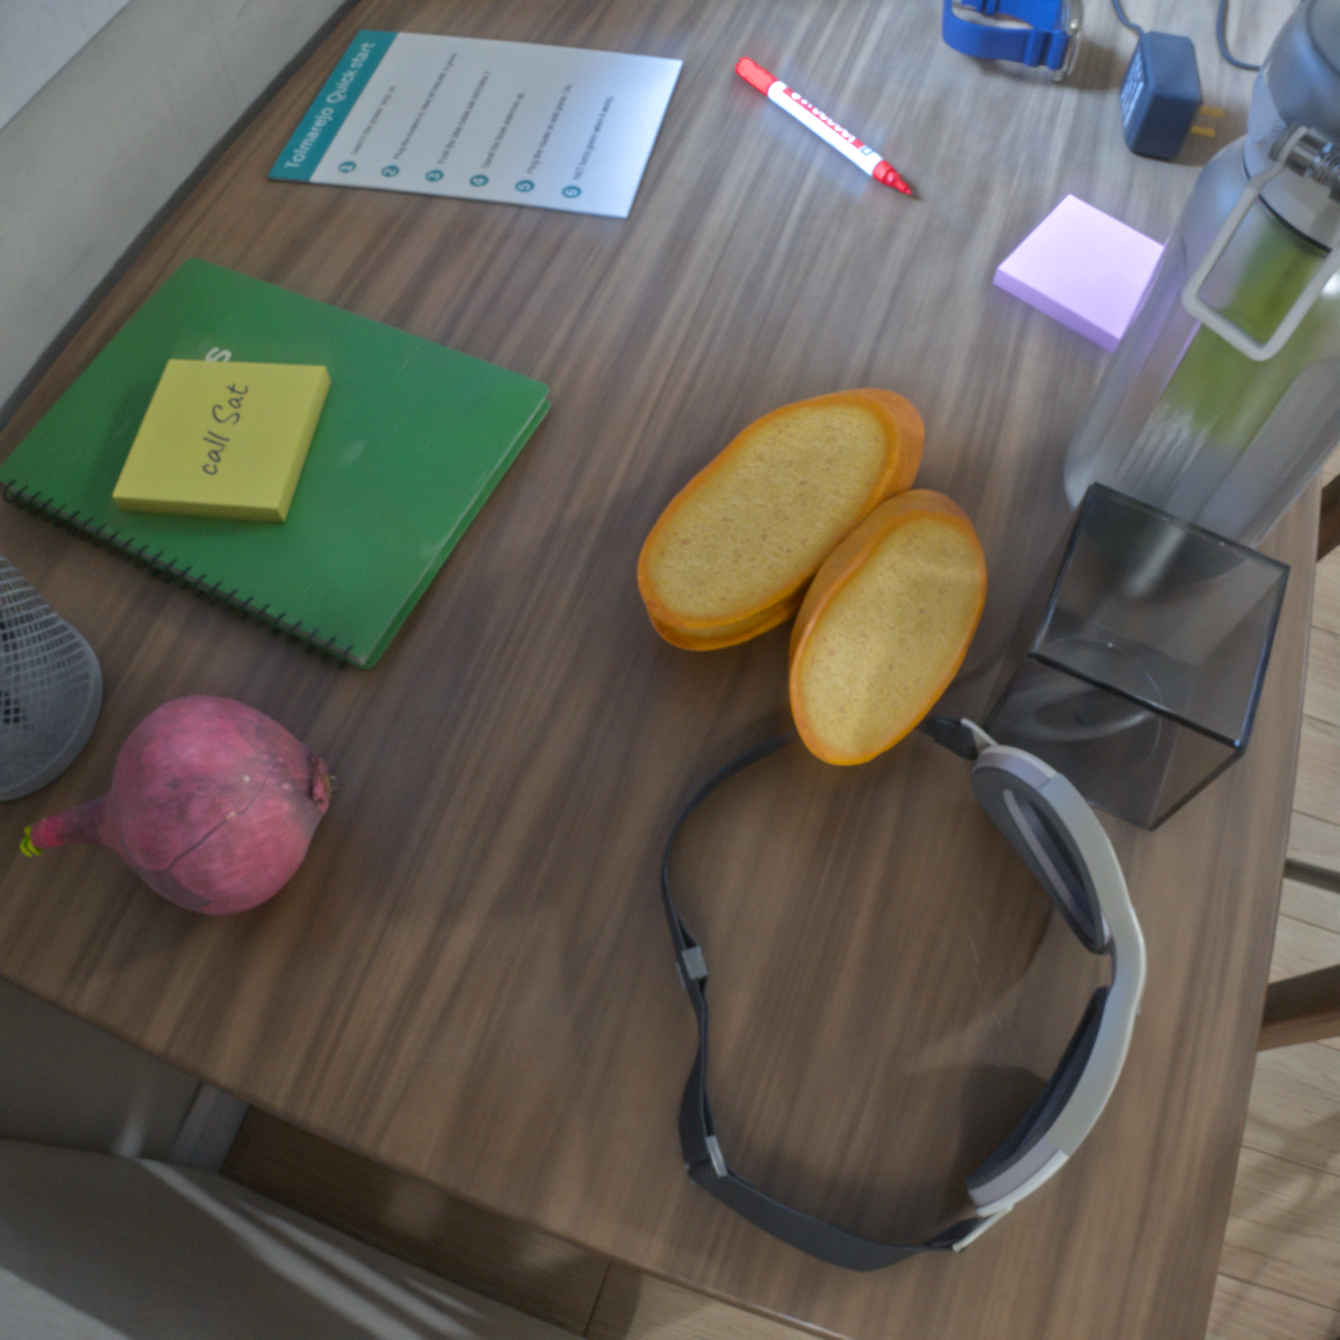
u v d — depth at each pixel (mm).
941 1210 345
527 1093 363
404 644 437
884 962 382
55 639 435
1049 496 469
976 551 423
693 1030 372
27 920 386
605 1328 971
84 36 460
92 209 524
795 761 415
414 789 411
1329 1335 954
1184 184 563
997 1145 354
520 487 470
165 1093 903
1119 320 502
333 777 378
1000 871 396
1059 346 507
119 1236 548
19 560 456
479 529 461
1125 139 569
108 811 353
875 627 379
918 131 577
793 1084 364
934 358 503
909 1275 336
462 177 556
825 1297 334
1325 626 1299
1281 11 643
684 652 436
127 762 344
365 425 471
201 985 377
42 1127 729
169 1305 463
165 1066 890
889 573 388
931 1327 329
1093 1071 314
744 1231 343
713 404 490
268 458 450
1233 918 387
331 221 546
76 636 428
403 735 420
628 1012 375
